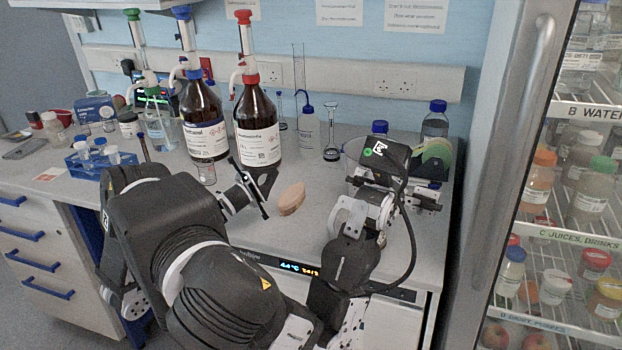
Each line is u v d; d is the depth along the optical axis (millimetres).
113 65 1717
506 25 682
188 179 535
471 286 787
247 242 941
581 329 868
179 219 473
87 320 1606
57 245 1364
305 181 1161
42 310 1729
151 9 1251
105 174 607
